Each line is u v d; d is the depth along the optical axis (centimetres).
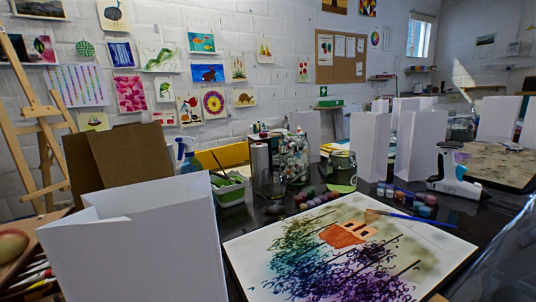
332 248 45.1
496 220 53.6
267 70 266.6
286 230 51.9
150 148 39.9
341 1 300.7
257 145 69.9
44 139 139.7
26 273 46.8
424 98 146.7
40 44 163.3
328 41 304.1
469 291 81.5
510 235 91.0
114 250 18.7
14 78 161.6
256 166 70.4
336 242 46.8
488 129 119.5
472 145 102.7
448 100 411.4
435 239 45.9
